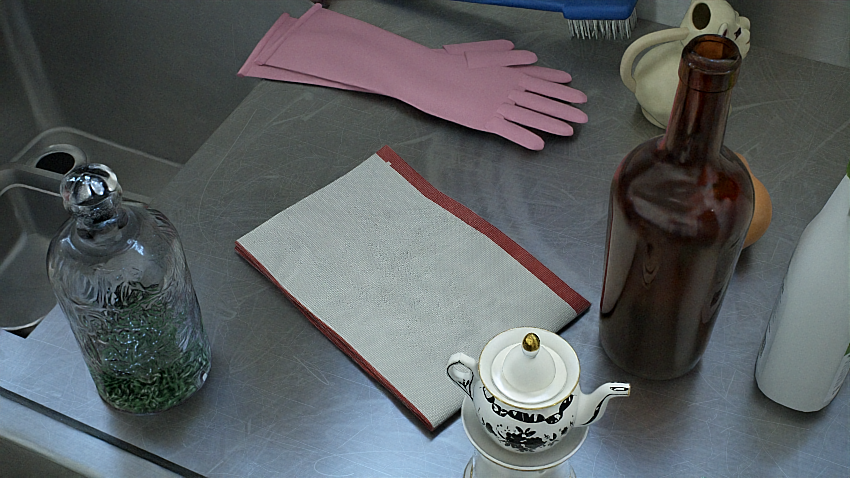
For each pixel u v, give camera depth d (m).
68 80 1.439
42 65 1.436
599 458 0.743
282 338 0.824
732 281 0.852
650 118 0.986
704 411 0.767
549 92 1.001
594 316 0.831
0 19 1.372
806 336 0.703
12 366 0.812
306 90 1.036
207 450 0.756
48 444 0.749
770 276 0.854
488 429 0.633
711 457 0.741
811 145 0.961
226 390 0.791
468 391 0.652
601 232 0.893
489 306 0.826
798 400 0.748
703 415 0.765
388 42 1.070
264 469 0.744
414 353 0.797
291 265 0.859
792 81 1.025
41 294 1.297
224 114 1.339
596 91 1.023
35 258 1.339
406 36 1.093
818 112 0.993
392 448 0.753
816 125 0.980
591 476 0.733
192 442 0.761
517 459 0.647
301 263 0.861
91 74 1.407
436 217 0.894
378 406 0.778
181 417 0.776
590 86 1.028
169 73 1.334
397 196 0.915
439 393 0.768
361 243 0.875
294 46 1.074
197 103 1.349
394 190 0.920
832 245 0.662
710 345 0.808
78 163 1.461
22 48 1.413
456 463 0.743
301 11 1.160
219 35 1.246
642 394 0.779
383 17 1.117
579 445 0.643
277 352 0.815
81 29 1.353
